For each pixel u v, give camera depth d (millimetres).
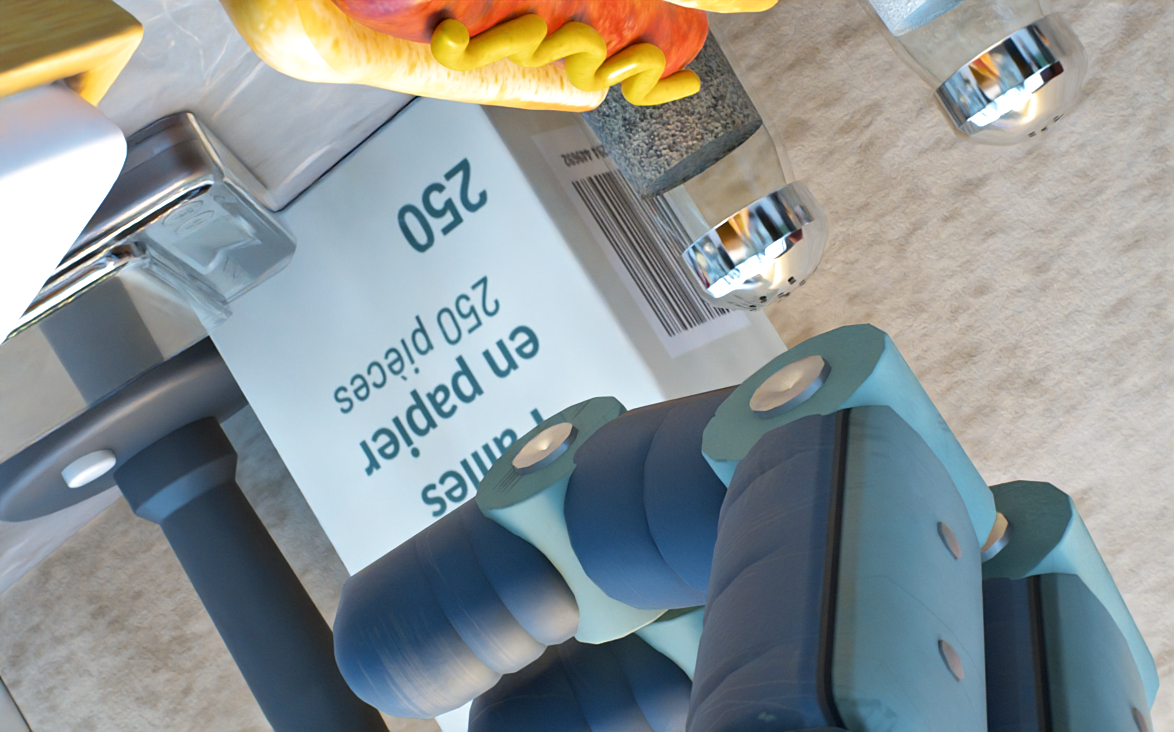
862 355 136
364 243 574
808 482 126
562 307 551
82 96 302
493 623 153
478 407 567
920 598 117
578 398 553
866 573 116
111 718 863
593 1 389
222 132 495
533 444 156
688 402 147
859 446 128
